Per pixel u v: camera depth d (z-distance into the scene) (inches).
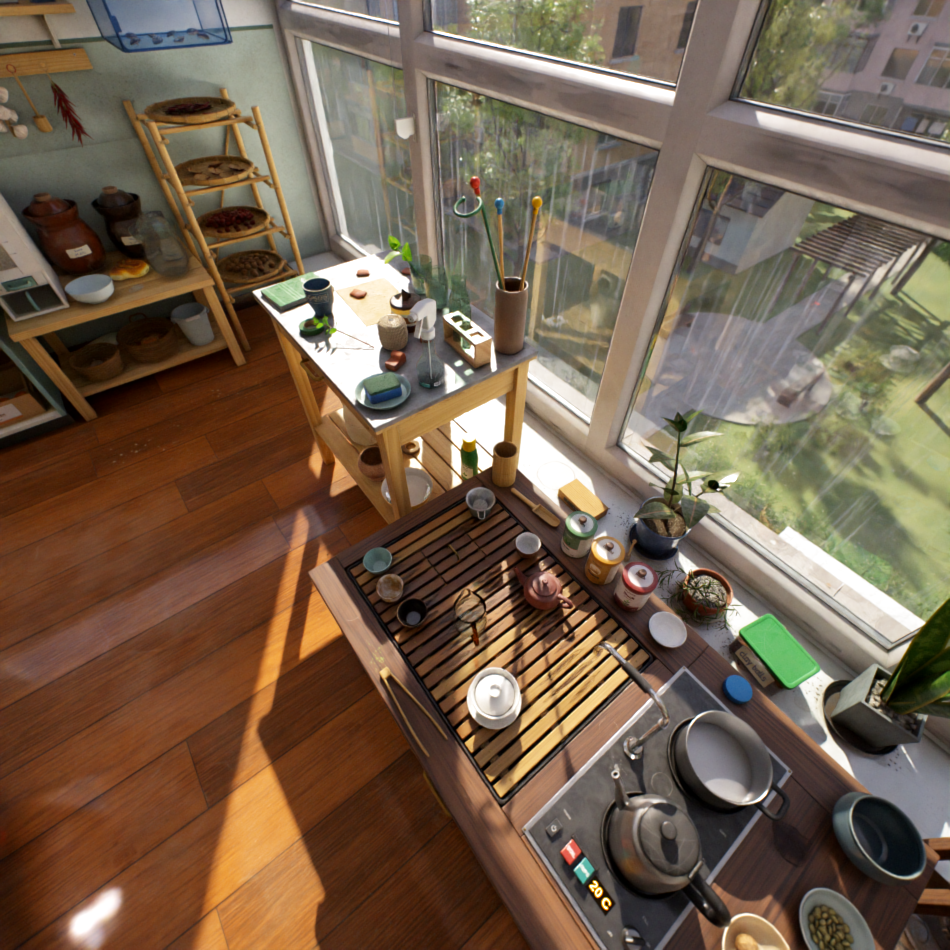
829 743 45.91
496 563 45.55
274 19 83.15
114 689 55.11
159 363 89.06
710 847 31.11
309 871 44.71
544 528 47.77
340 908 43.05
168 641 58.85
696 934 28.58
